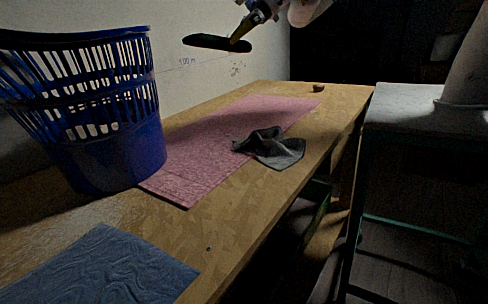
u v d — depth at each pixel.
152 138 0.533
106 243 0.390
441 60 1.650
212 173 0.544
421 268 1.203
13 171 0.599
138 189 0.521
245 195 0.474
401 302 1.075
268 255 1.101
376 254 1.288
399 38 4.200
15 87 0.381
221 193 0.485
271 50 1.448
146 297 0.305
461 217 1.475
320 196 1.373
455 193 1.657
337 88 1.091
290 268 0.978
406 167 1.893
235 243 0.374
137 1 0.751
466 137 0.552
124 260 0.358
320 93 1.044
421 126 0.599
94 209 0.472
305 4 0.691
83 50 0.598
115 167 0.487
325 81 4.161
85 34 0.365
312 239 1.165
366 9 4.289
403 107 0.722
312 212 1.305
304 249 1.099
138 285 0.320
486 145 0.547
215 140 0.697
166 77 0.897
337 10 4.281
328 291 1.136
